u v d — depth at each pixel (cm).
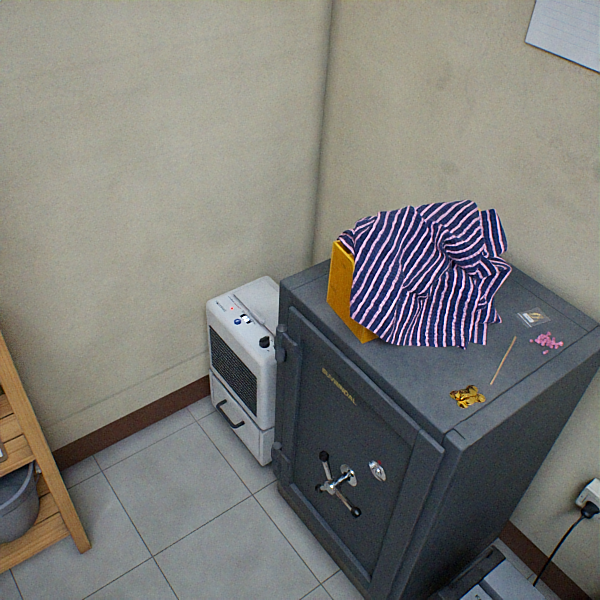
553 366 110.6
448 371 108.5
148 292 163.7
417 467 106.6
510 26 110.4
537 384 107.3
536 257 126.3
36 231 132.5
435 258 110.6
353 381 113.0
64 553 165.8
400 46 133.4
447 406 102.7
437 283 111.3
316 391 130.8
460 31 119.5
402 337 111.2
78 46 115.1
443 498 107.0
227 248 172.6
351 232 110.1
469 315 113.6
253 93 146.7
